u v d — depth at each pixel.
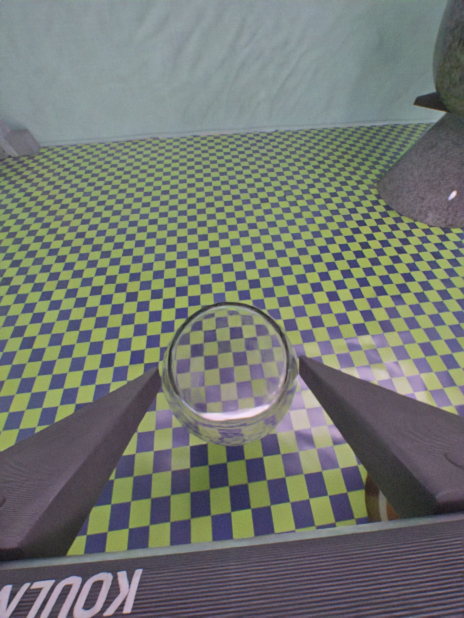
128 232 0.318
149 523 0.156
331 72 0.417
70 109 0.419
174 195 0.365
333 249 0.297
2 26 0.322
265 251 0.296
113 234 0.316
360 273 0.274
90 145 0.465
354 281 0.268
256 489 0.165
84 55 0.359
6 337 0.232
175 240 0.308
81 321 0.242
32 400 0.199
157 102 0.428
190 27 0.350
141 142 0.469
